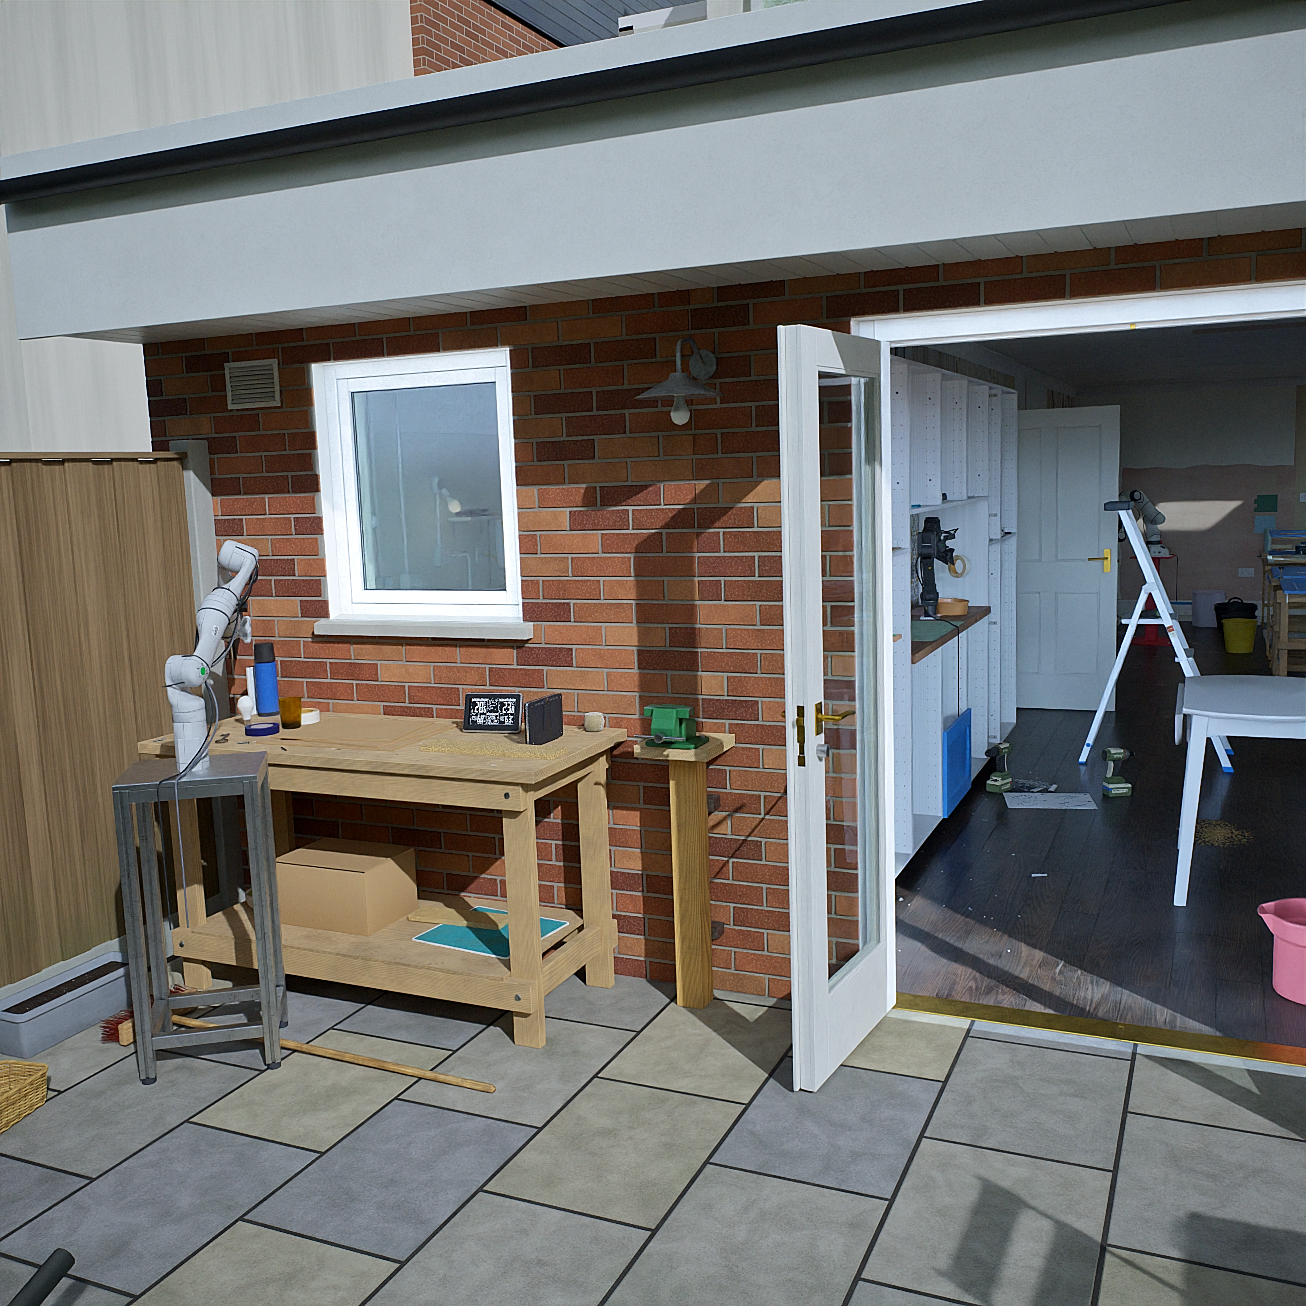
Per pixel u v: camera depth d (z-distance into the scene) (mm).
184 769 3631
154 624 4539
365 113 3470
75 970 4149
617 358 3976
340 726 4240
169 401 4749
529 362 4110
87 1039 3955
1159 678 9618
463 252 3531
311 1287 2694
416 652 4449
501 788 3652
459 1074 3634
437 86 3491
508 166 3437
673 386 3615
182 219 3919
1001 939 4504
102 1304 2663
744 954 4089
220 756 3844
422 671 4449
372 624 4465
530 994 3713
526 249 3450
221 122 3807
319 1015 4071
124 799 3520
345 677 4594
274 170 3753
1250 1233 2762
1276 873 5099
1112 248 3352
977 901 4901
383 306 3984
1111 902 4837
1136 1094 3380
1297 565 10371
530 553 4206
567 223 3389
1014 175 2914
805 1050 3428
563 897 4342
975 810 6176
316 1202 3012
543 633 4232
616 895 4255
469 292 3752
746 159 3165
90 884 4311
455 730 4209
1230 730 4673
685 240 3261
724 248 3221
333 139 3553
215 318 3922
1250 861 5260
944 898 4948
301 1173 3142
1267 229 3173
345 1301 2644
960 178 2963
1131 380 12240
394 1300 2641
